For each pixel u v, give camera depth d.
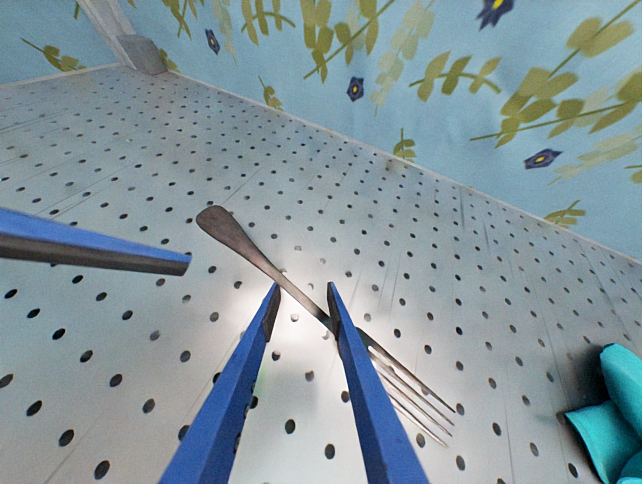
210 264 0.104
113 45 0.218
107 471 0.060
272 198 0.140
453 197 0.180
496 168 0.162
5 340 0.072
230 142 0.173
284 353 0.086
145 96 0.200
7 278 0.084
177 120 0.182
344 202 0.150
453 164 0.177
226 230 0.089
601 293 0.137
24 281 0.085
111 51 0.225
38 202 0.109
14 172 0.118
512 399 0.088
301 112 0.209
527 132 0.132
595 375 0.101
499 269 0.135
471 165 0.170
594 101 0.105
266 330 0.063
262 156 0.168
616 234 0.157
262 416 0.072
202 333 0.085
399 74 0.140
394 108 0.162
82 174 0.126
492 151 0.153
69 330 0.077
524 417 0.084
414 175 0.189
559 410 0.088
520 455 0.076
